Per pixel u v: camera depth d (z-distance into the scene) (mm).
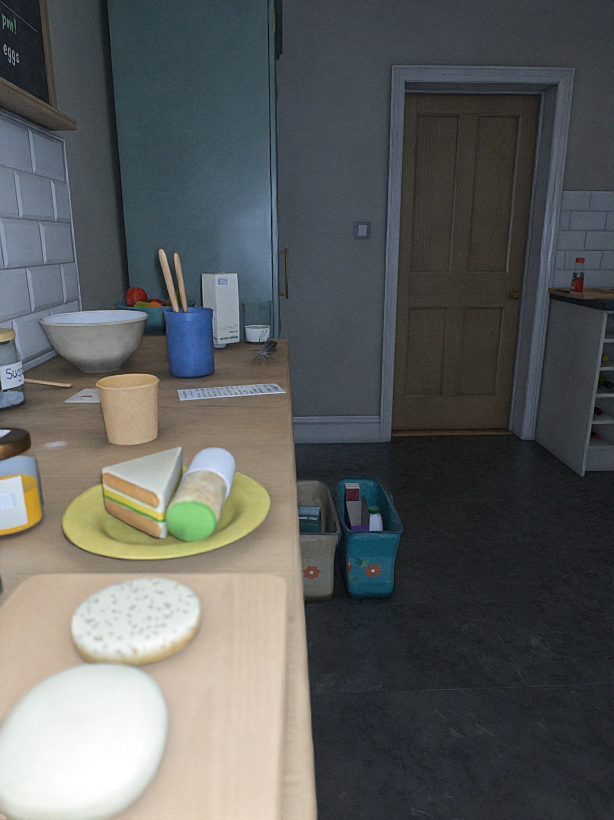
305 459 3261
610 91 3028
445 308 3527
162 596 415
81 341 1218
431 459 3252
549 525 2490
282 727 327
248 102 1997
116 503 570
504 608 1929
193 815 274
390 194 3125
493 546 2323
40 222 1414
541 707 1514
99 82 1895
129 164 2041
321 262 3236
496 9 2904
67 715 289
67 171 1584
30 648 388
